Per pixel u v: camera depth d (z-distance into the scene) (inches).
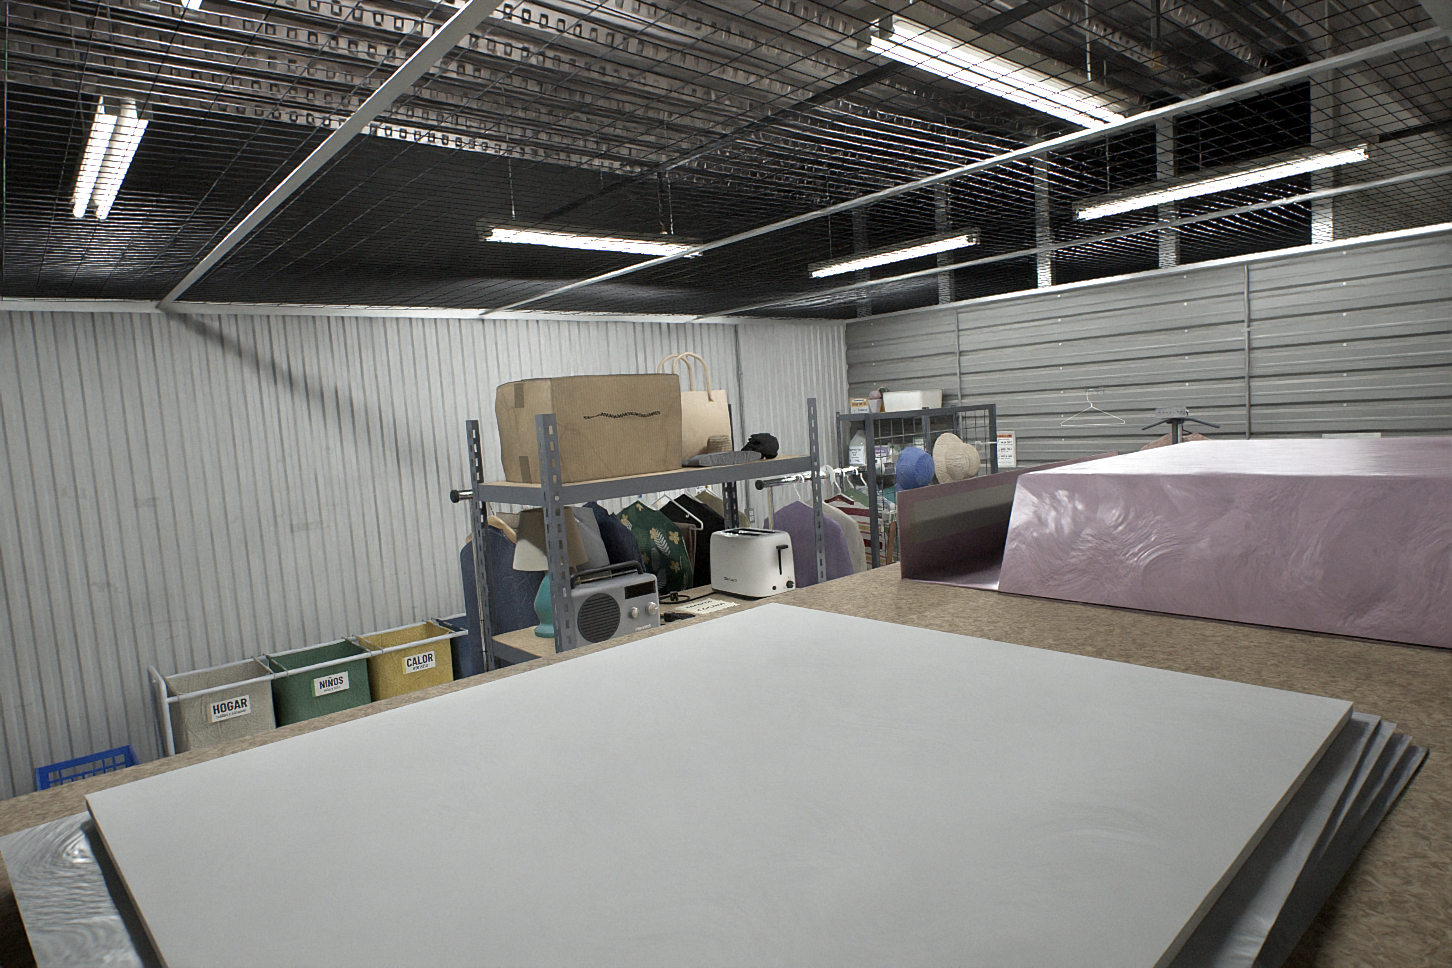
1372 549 13.88
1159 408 179.65
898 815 7.56
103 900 7.49
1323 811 7.91
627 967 5.67
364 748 9.77
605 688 11.62
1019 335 220.45
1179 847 6.94
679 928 6.07
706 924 6.10
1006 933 5.84
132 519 145.97
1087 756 8.59
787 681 11.43
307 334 163.11
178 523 150.01
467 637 169.30
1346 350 167.66
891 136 204.50
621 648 13.92
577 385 81.19
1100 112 101.85
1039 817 7.39
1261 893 6.69
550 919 6.26
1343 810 8.03
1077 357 209.40
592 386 82.30
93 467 141.91
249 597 158.17
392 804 8.32
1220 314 184.10
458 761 9.30
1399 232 159.19
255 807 8.38
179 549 150.31
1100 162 231.28
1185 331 190.44
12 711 135.70
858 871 6.68
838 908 6.21
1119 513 17.09
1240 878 6.88
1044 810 7.51
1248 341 180.06
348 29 126.62
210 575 153.90
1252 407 182.06
